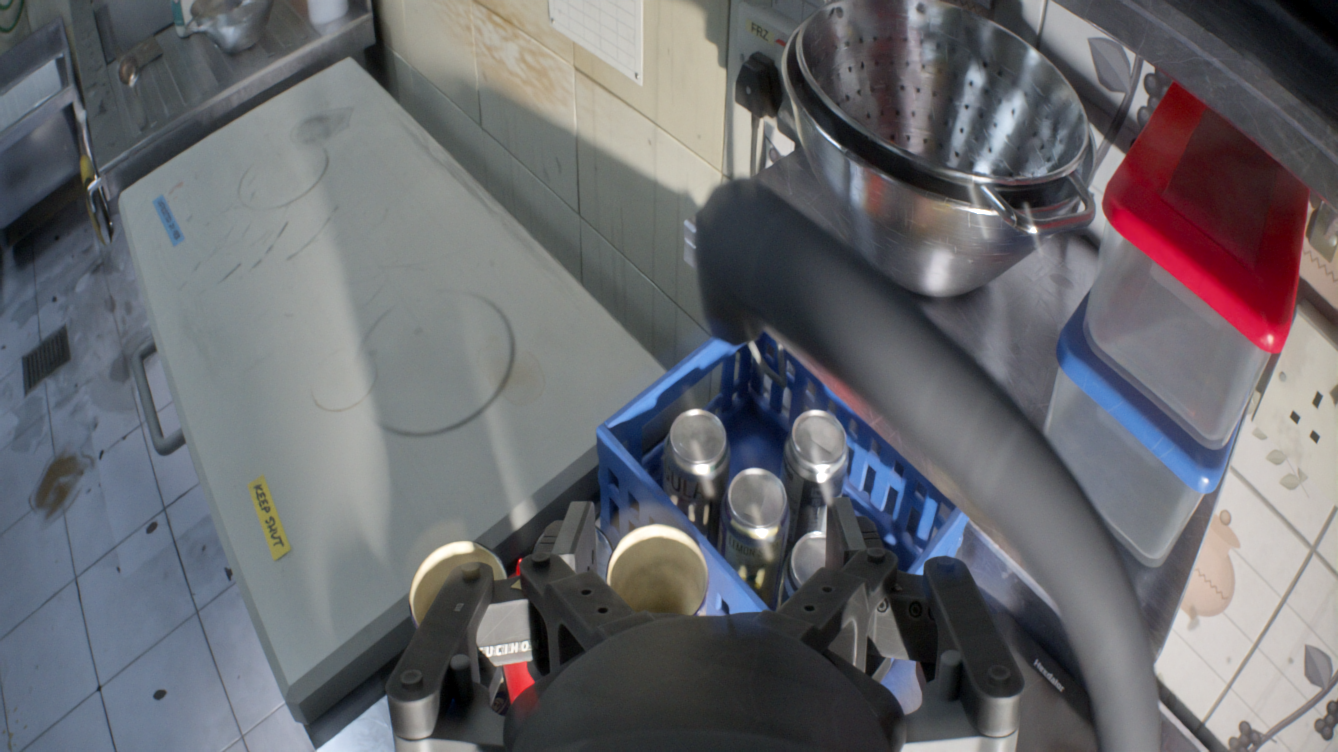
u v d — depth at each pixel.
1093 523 0.059
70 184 2.882
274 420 0.972
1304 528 0.510
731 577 0.690
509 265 1.154
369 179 1.293
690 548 0.710
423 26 1.507
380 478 0.922
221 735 1.589
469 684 0.172
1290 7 0.341
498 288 1.124
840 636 0.188
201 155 1.372
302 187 1.287
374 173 1.304
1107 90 0.560
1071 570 0.059
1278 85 0.269
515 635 0.210
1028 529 0.059
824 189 0.545
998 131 0.601
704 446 0.786
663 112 1.031
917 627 0.199
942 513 0.835
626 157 1.131
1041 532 0.059
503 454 0.947
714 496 0.794
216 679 1.673
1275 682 0.567
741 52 0.833
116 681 1.633
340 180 1.295
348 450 0.946
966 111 0.619
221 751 1.567
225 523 0.873
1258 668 0.582
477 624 0.194
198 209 1.262
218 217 1.245
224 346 1.054
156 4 2.051
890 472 0.825
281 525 0.874
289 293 1.121
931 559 0.204
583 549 0.237
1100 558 0.059
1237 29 0.295
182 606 1.782
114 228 2.768
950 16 0.609
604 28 1.055
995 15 0.621
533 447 0.954
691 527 0.722
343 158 1.336
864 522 0.241
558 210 1.337
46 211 2.830
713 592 0.722
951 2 0.652
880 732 0.127
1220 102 0.298
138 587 1.803
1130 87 0.542
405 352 1.047
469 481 0.922
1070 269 0.598
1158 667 0.688
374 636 0.807
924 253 0.500
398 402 0.994
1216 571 0.602
